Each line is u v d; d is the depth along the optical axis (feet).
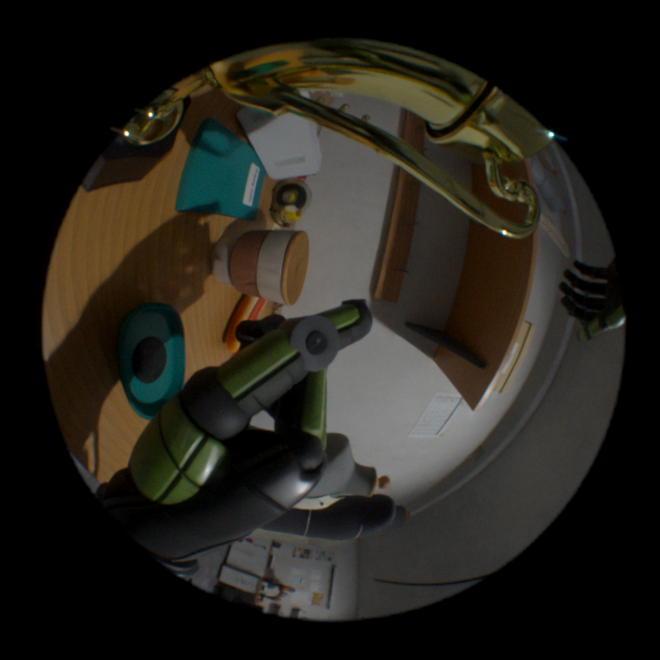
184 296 0.472
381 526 1.168
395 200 1.263
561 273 1.296
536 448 1.366
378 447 2.406
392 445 2.380
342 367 1.921
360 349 1.835
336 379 1.980
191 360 0.560
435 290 1.571
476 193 1.065
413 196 1.226
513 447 2.072
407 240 1.382
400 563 2.231
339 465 1.020
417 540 2.801
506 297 0.859
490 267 1.035
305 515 1.330
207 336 0.654
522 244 0.650
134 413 0.250
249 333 0.279
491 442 2.556
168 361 0.395
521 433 2.031
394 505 1.389
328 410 2.158
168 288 0.388
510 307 0.817
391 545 3.667
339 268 1.578
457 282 1.518
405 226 1.339
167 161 0.165
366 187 1.291
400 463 2.598
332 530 1.188
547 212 0.850
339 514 1.372
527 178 0.362
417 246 1.447
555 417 1.206
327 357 0.174
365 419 2.181
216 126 0.201
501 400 2.020
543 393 1.748
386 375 1.924
